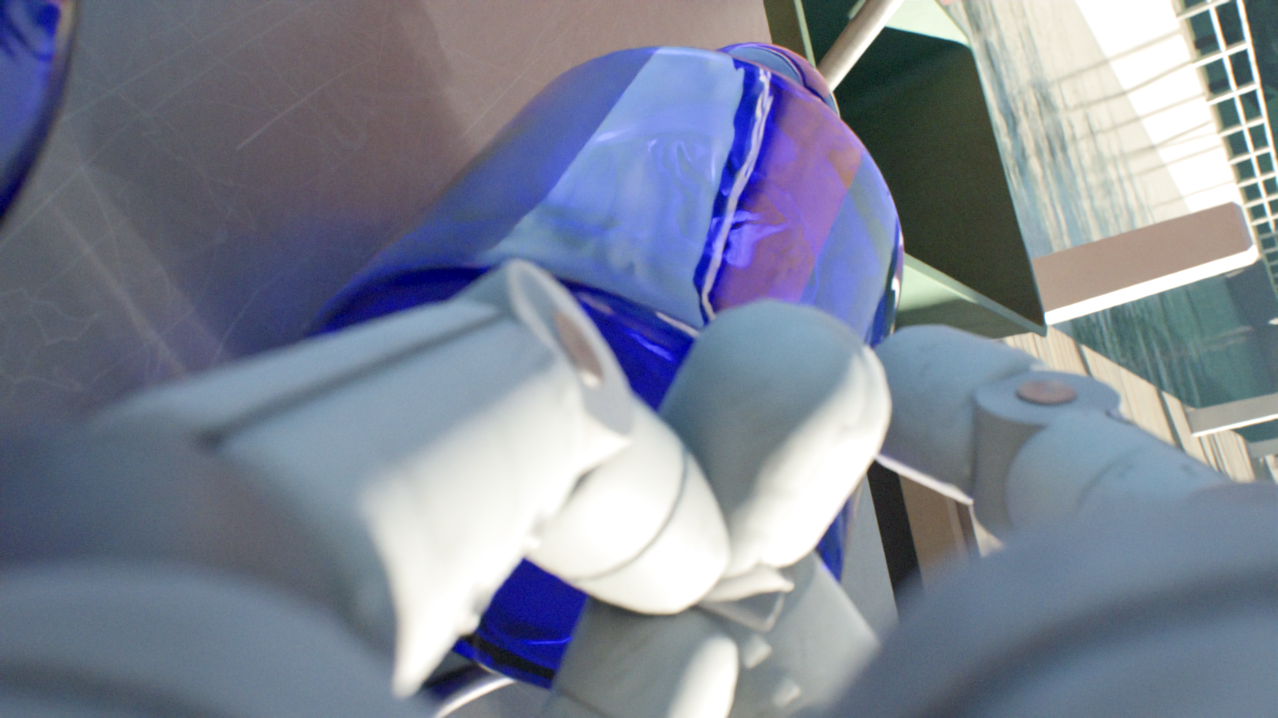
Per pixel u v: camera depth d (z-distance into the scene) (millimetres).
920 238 1899
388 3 284
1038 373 155
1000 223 1832
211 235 216
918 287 1361
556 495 88
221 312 213
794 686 129
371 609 52
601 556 111
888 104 1960
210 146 222
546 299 104
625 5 404
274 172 234
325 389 60
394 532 55
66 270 188
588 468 104
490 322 90
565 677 128
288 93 244
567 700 126
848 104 1986
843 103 1986
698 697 124
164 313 202
